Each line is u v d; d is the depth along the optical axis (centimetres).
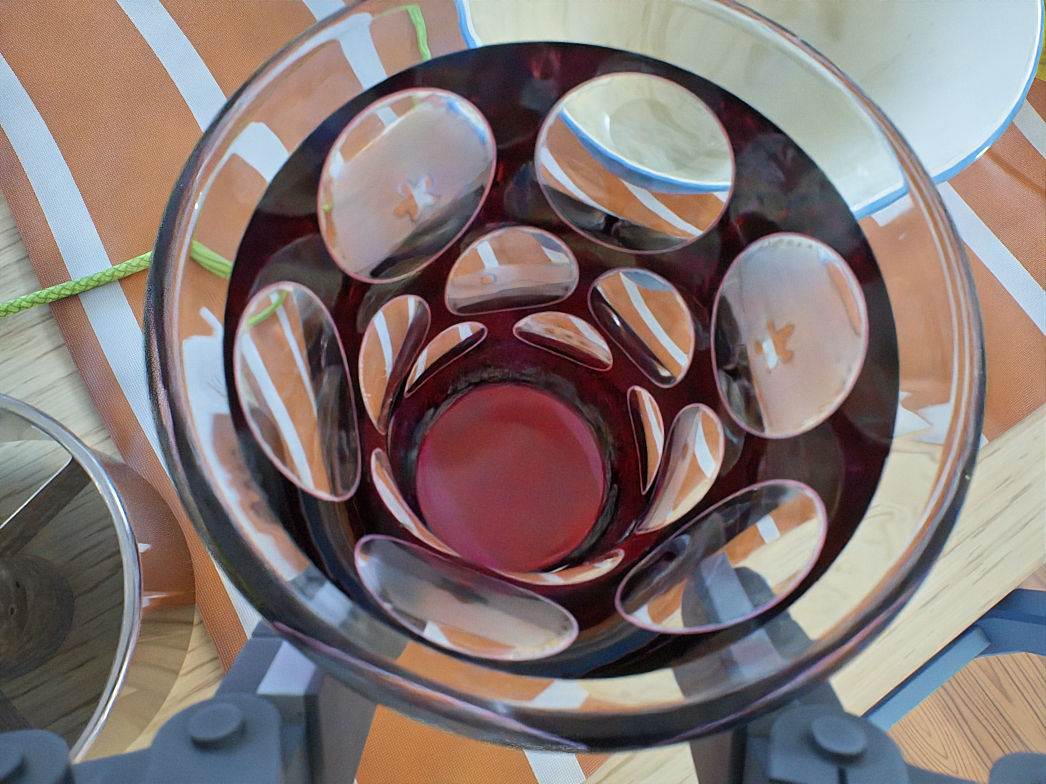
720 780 8.8
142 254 22.2
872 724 7.7
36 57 23.7
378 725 19.2
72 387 21.2
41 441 20.7
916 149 20.2
